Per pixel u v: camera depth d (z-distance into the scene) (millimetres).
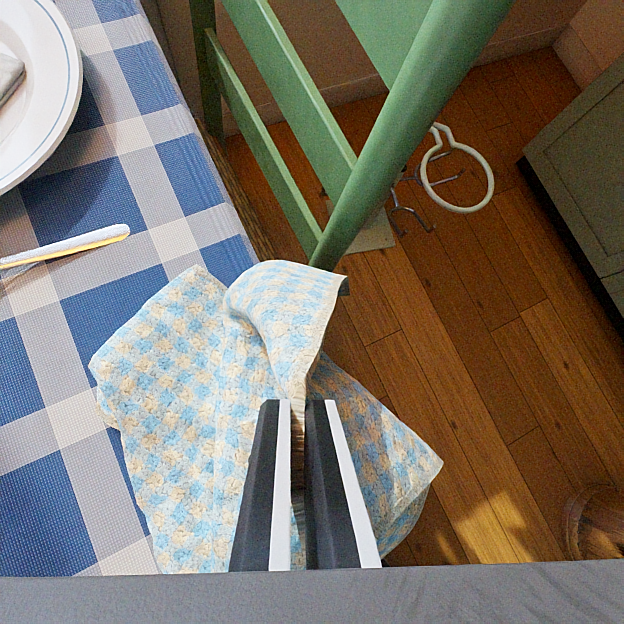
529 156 1113
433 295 1075
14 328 191
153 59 240
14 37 219
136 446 170
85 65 232
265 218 1043
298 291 157
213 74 447
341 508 56
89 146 220
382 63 187
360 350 999
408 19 162
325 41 925
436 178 1175
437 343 1042
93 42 237
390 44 177
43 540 171
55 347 192
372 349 1005
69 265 202
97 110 226
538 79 1357
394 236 1099
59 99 206
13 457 177
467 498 954
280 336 124
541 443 1024
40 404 184
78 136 220
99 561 173
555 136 1016
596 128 919
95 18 241
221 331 201
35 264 200
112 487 181
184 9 707
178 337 191
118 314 200
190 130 232
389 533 193
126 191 217
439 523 927
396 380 996
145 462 171
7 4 218
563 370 1090
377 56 188
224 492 163
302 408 94
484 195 1191
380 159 212
